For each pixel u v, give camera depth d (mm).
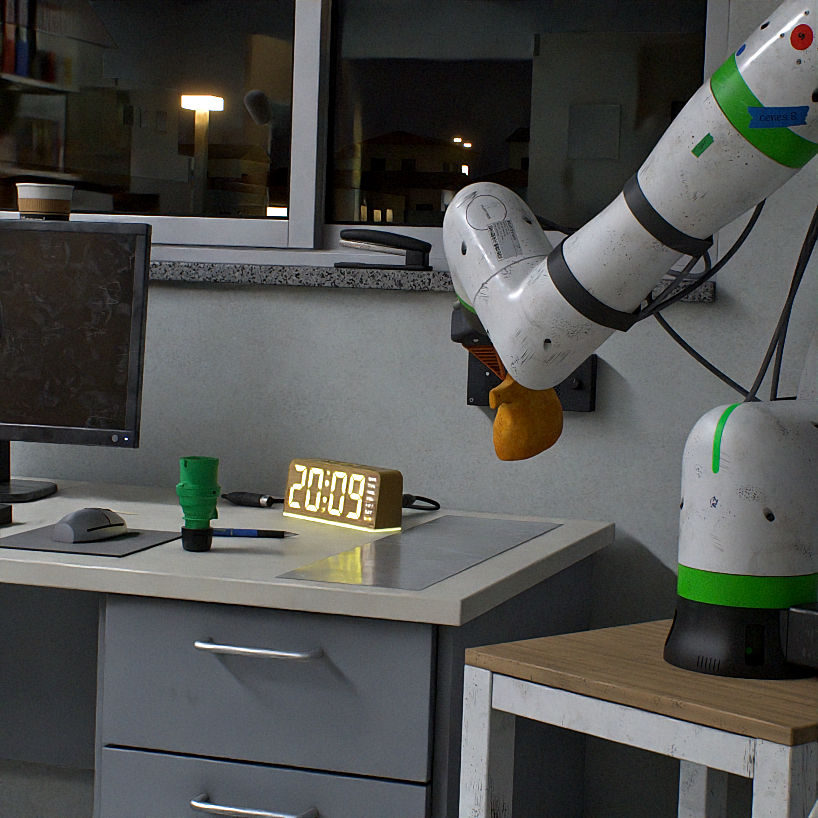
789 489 1837
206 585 2140
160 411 2963
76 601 2920
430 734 2098
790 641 1837
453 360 2811
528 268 2037
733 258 2676
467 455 2813
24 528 2459
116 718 2209
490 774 1916
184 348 2945
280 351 2896
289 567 2222
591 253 1959
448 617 2053
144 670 2194
